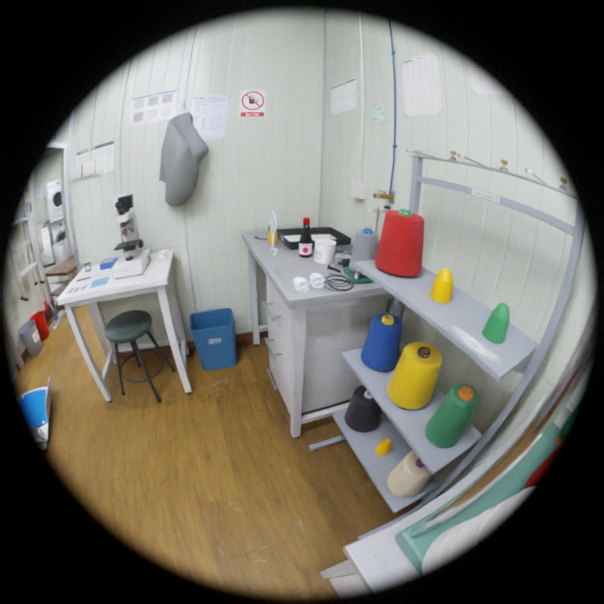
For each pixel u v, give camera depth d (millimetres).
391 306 1082
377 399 729
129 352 1679
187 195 1279
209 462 1093
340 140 1320
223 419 1347
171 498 869
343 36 933
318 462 1139
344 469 1100
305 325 940
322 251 1112
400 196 999
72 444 938
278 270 1064
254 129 1339
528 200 474
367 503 922
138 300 1560
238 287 1785
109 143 1035
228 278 1732
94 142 984
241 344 1951
